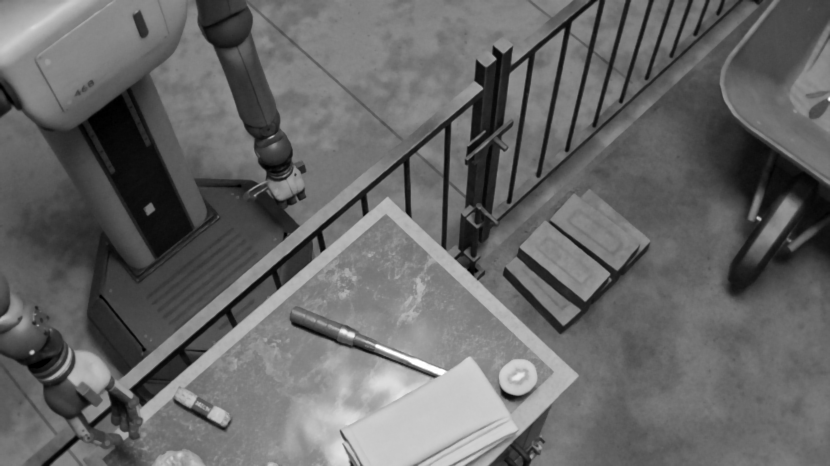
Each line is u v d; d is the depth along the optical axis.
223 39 1.812
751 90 2.325
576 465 2.451
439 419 1.500
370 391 1.577
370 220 1.696
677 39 2.691
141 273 2.395
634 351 2.566
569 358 2.561
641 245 2.615
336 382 1.583
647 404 2.509
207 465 1.531
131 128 1.969
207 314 1.737
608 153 2.797
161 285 2.397
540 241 2.551
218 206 2.481
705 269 2.654
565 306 2.554
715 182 2.758
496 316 1.625
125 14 1.421
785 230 2.354
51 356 1.256
